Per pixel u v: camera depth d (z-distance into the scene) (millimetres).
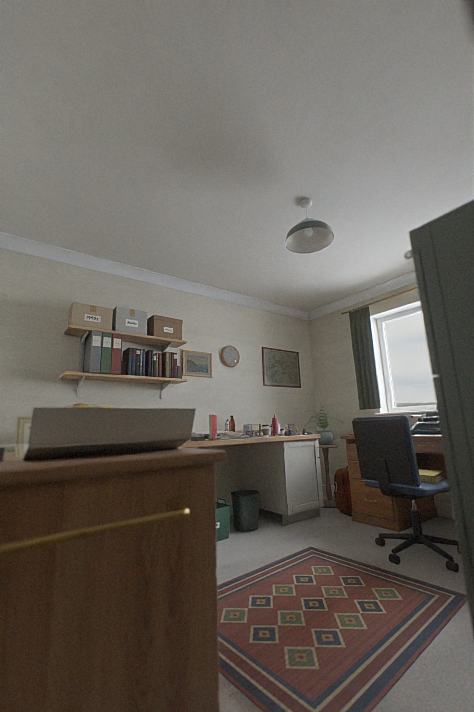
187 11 1194
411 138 1763
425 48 1339
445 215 741
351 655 1230
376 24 1252
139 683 658
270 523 2932
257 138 1731
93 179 1975
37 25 1220
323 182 2063
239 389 3606
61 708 580
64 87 1442
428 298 753
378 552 2199
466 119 1663
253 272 3242
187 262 3002
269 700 1041
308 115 1612
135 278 3113
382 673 1137
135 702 648
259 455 3189
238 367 3656
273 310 4141
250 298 3867
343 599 1622
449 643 1283
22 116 1567
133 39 1274
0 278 2472
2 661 547
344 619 1457
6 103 1503
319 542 2422
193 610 749
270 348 3978
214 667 752
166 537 744
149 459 740
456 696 1037
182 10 1190
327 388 4156
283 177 2010
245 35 1273
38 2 1155
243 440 2656
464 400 675
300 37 1286
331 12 1211
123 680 643
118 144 1739
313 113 1602
